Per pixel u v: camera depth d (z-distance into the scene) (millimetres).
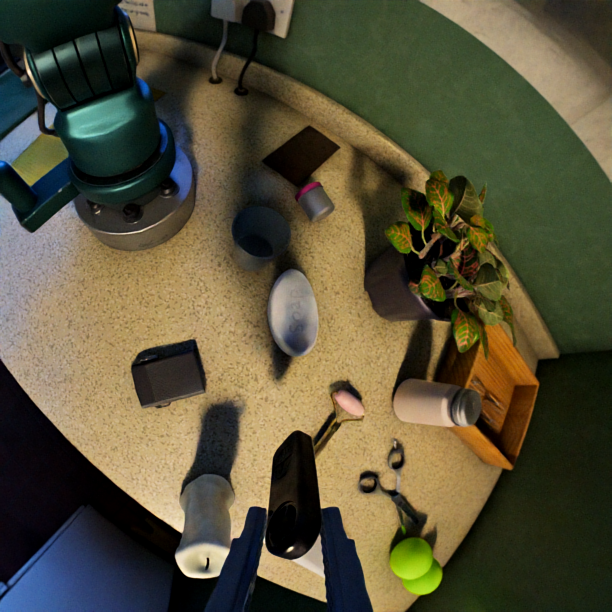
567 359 228
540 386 268
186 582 791
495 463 226
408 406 245
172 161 231
